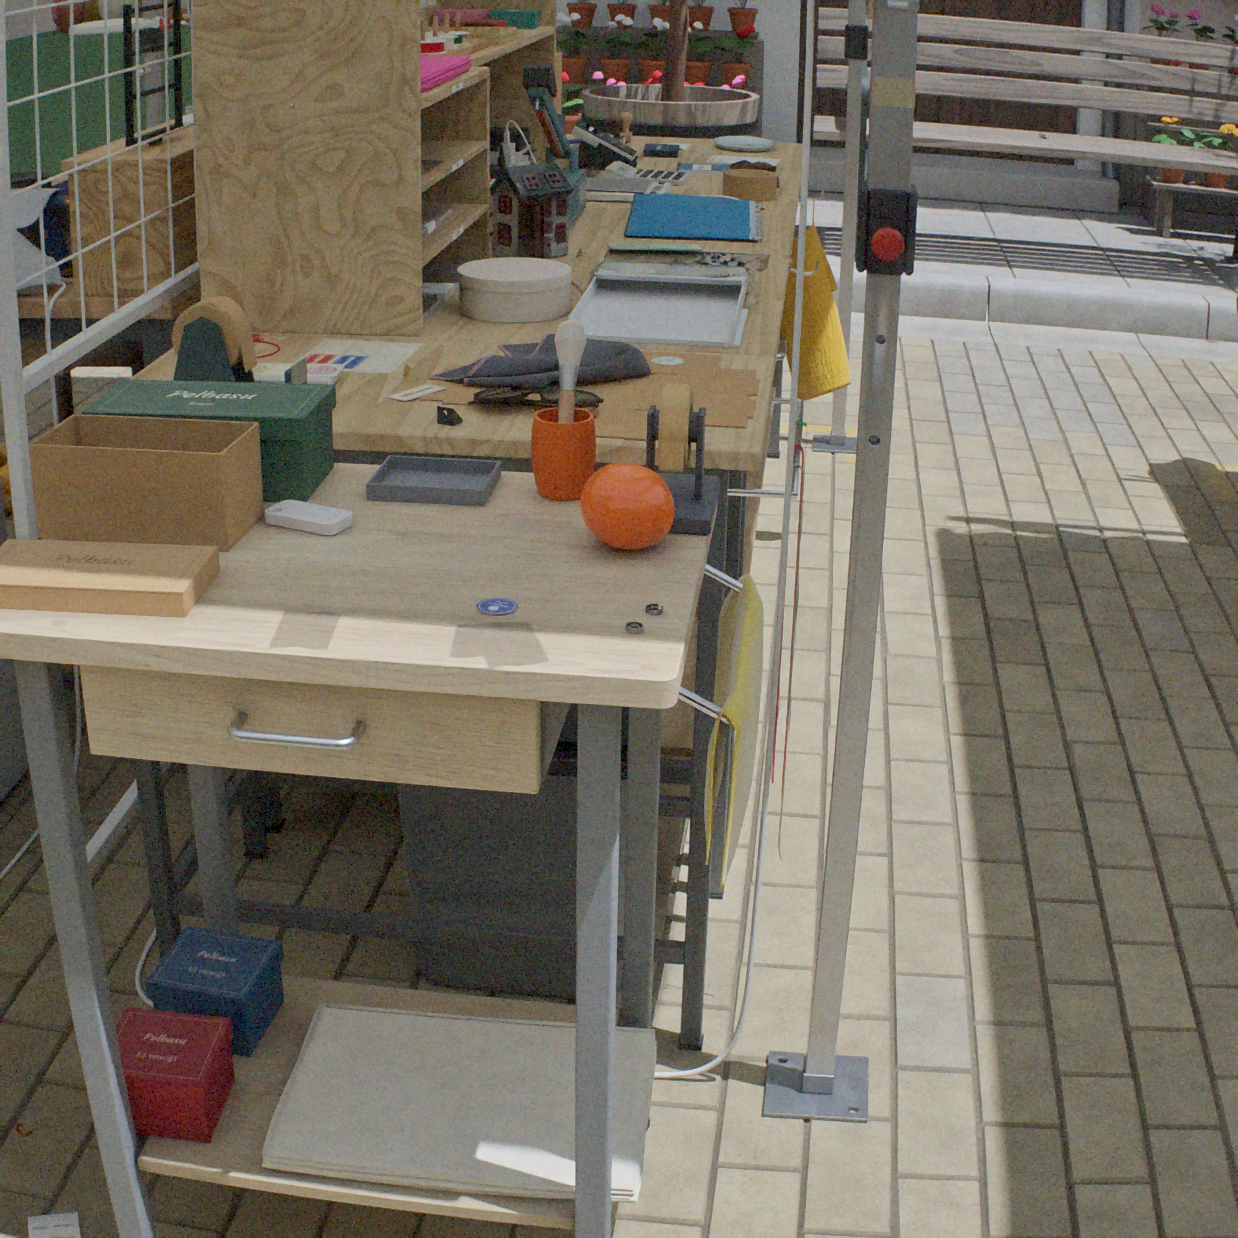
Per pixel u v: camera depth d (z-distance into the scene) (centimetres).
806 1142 188.1
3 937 220.0
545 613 135.0
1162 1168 180.5
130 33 227.5
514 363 194.3
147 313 213.7
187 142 243.4
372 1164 154.7
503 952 210.6
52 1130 184.1
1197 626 323.7
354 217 209.6
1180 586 342.9
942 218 662.7
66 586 132.8
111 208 201.2
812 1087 194.2
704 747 187.6
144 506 145.6
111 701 134.4
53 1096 190.0
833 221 645.9
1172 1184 177.8
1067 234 645.0
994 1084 196.5
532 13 317.4
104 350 323.1
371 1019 176.1
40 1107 187.8
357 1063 169.0
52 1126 184.8
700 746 187.6
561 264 228.9
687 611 135.8
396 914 230.0
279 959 178.3
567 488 158.0
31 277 180.1
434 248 219.4
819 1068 193.4
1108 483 402.5
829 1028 191.1
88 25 314.8
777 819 255.3
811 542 361.7
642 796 171.6
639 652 128.5
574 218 287.0
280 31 201.4
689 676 259.4
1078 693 295.9
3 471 368.7
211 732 134.3
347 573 141.9
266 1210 174.5
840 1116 190.7
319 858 243.4
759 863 185.2
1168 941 223.9
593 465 158.9
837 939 186.3
